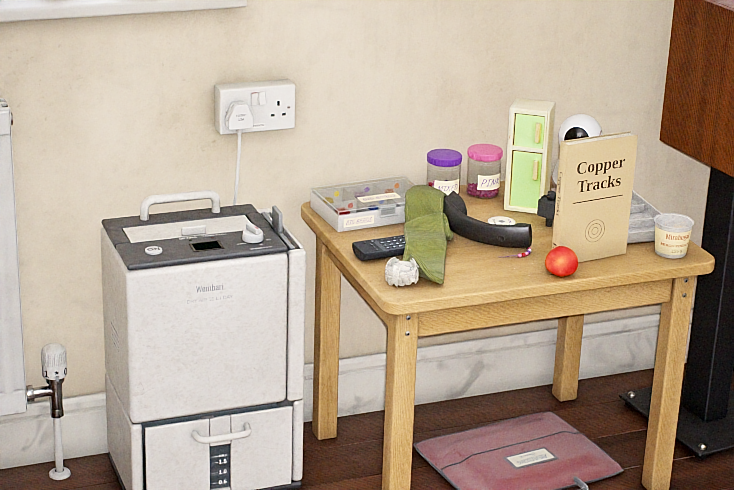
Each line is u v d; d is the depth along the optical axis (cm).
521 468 312.0
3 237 285.0
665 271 287.2
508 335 343.8
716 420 334.3
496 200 315.3
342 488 309.0
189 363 286.7
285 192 312.4
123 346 285.7
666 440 306.5
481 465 313.0
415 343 277.5
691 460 323.1
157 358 284.1
